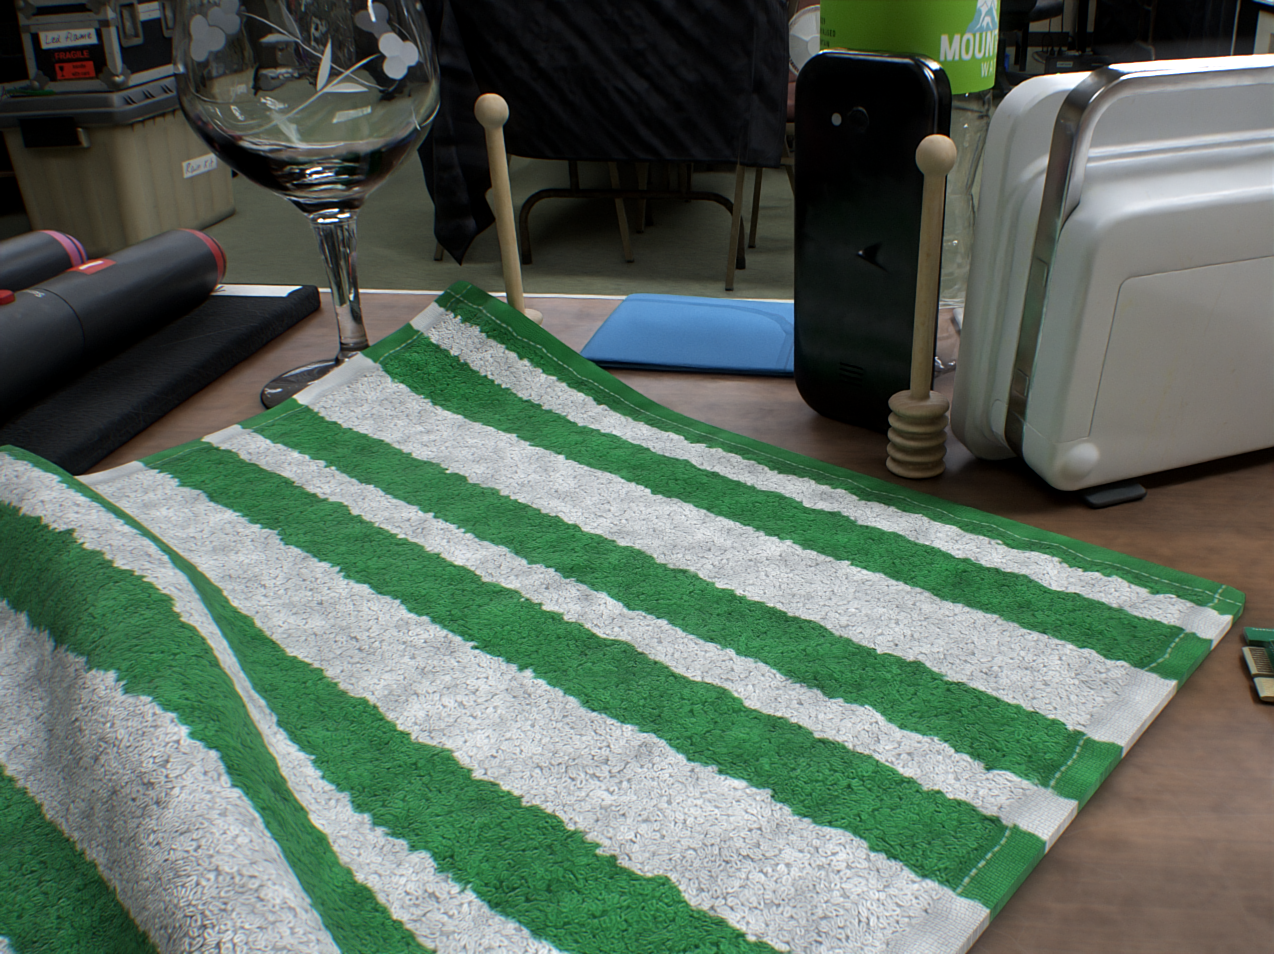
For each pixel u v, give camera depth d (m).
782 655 0.301
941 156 0.359
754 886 0.231
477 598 0.327
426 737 0.273
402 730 0.275
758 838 0.243
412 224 3.821
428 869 0.235
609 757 0.266
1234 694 0.292
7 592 0.316
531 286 3.201
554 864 0.236
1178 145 0.367
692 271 3.331
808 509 0.374
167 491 0.388
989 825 0.246
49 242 0.533
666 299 0.571
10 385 0.401
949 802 0.252
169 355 0.482
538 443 0.421
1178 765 0.269
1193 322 0.359
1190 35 6.236
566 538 0.358
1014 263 0.364
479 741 0.271
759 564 0.343
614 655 0.302
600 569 0.341
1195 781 0.264
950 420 0.410
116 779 0.224
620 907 0.226
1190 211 0.336
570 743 0.270
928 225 0.371
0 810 0.249
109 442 0.420
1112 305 0.343
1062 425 0.361
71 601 0.282
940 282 0.410
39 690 0.278
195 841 0.201
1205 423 0.385
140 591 0.277
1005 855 0.238
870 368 0.426
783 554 0.348
